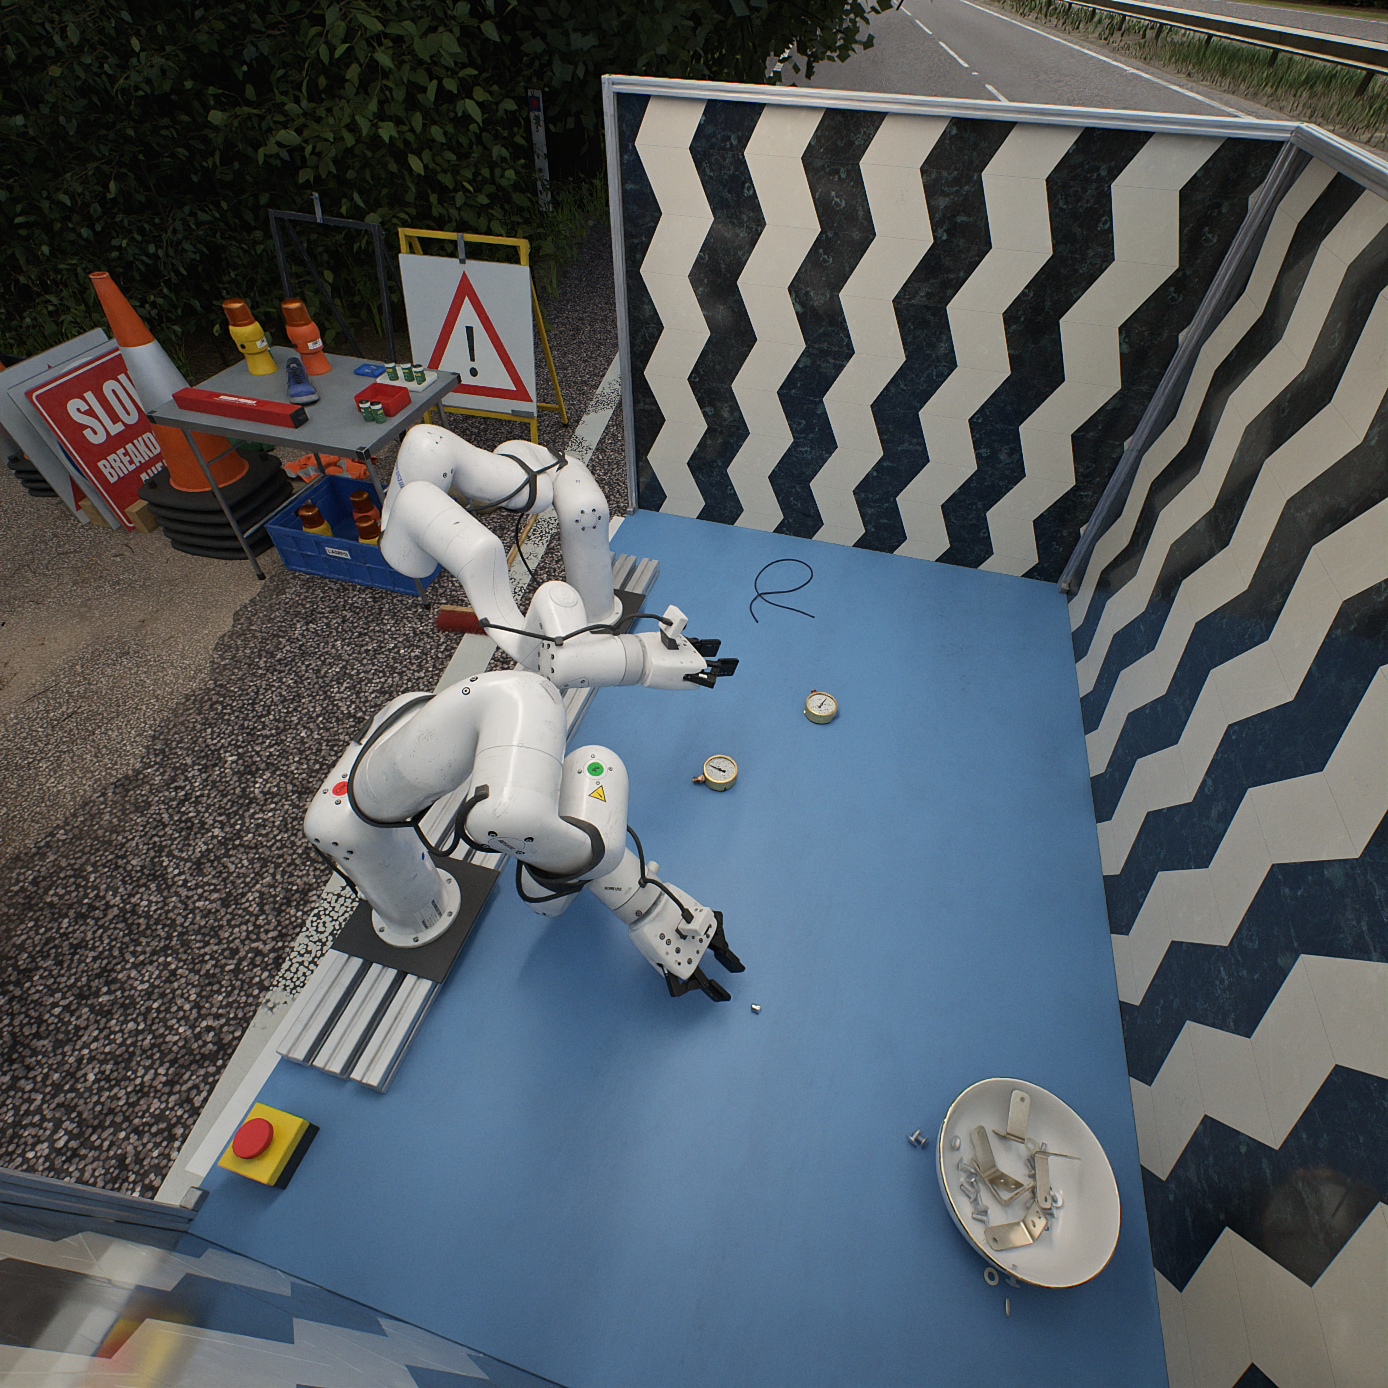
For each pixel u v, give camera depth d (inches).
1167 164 43.15
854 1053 37.38
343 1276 30.67
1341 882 25.86
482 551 38.00
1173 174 43.40
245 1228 31.72
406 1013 36.72
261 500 110.06
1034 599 64.17
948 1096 36.08
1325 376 33.50
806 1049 37.46
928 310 52.46
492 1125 34.71
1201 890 34.25
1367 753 25.99
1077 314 50.06
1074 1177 32.64
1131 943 39.66
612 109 48.22
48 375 102.58
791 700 54.81
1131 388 52.50
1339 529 30.17
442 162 147.28
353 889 42.74
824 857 45.40
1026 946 41.65
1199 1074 31.38
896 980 40.09
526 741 25.23
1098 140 43.22
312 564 107.59
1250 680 34.07
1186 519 44.42
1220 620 37.91
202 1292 20.91
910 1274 31.18
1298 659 30.94
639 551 67.75
